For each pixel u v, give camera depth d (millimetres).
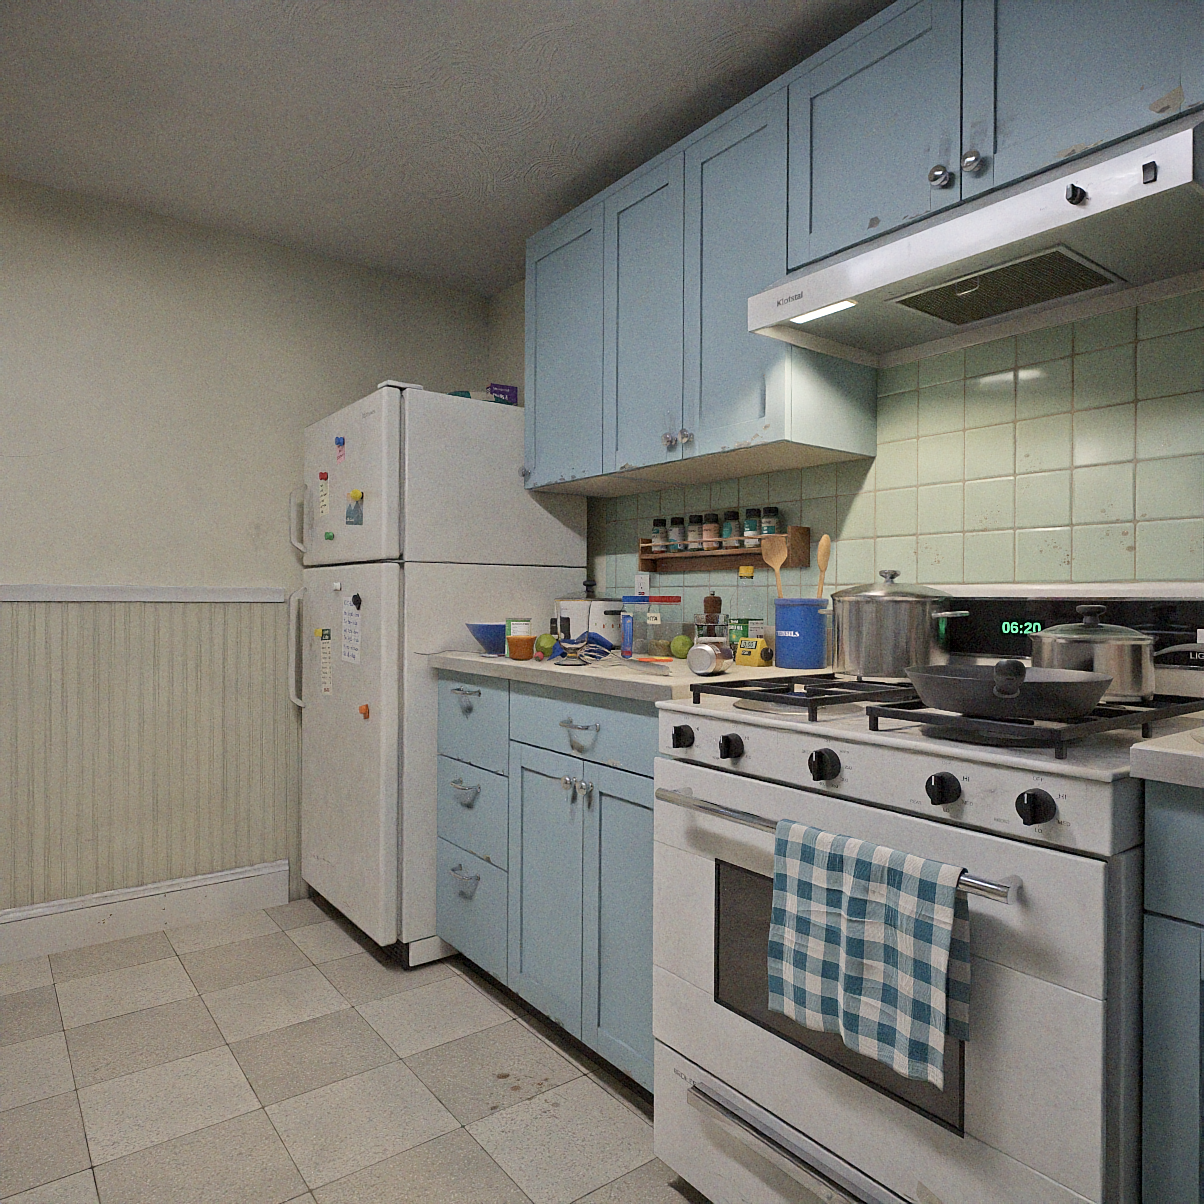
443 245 2861
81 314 2517
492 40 1808
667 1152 1468
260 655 2835
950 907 971
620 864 1708
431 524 2379
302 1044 1975
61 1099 1753
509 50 1841
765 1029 1282
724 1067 1352
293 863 2905
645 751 1634
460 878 2160
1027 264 1379
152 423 2634
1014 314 1623
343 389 3006
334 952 2487
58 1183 1503
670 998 1457
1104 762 957
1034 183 1250
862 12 1714
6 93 2010
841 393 1833
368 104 2046
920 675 1127
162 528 2652
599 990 1759
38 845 2457
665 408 2033
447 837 2313
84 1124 1671
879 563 1907
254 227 2731
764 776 1304
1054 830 953
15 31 1789
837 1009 1108
